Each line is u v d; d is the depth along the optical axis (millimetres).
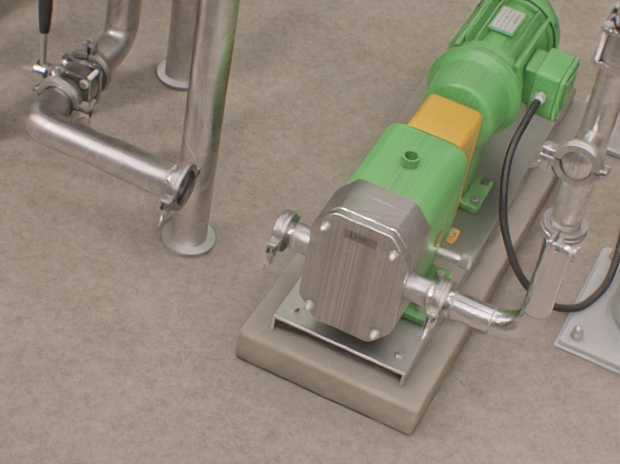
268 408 2498
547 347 2682
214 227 2772
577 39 3336
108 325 2573
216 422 2463
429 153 2477
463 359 2634
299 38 3197
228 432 2452
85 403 2452
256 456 2427
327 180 2903
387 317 2406
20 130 2879
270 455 2432
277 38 3187
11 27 3088
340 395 2508
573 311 2720
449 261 2564
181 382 2510
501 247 2751
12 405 2428
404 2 3340
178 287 2656
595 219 2934
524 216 2817
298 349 2513
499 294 2756
